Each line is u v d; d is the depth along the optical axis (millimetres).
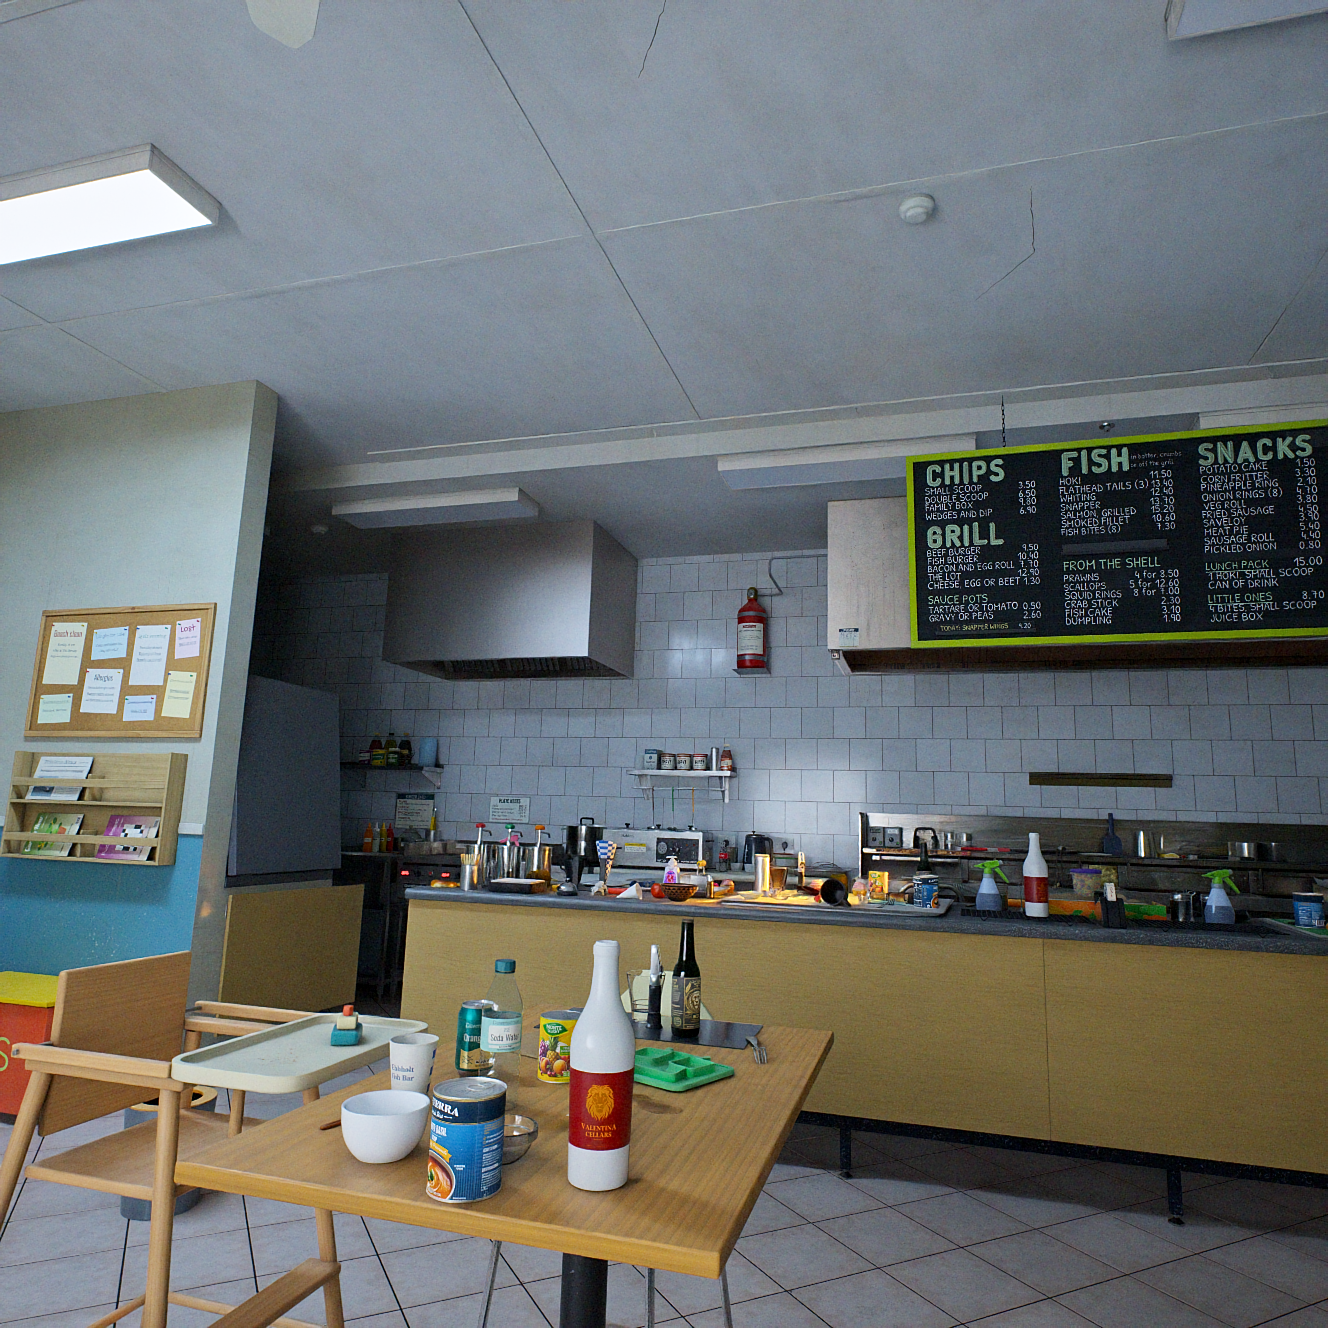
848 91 2449
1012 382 4008
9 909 4074
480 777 6498
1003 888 3451
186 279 3421
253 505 4165
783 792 5865
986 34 2260
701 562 6301
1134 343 3659
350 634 7026
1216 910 3153
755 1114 1392
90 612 4217
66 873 4017
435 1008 3563
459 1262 2426
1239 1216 2879
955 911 3408
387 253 3223
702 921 3325
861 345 3740
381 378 4155
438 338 3789
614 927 3415
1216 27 2131
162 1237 1425
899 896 3515
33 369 4174
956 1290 2361
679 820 6029
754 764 5952
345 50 2368
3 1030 3421
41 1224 2569
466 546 5841
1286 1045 2756
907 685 5759
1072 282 3267
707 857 5408
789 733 5920
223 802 3954
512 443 4805
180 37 2344
